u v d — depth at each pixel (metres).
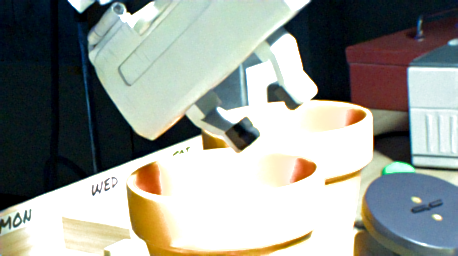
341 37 3.418
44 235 1.090
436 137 1.237
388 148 1.361
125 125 3.826
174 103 0.809
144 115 0.836
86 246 1.088
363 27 3.372
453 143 1.226
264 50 0.740
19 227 1.066
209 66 0.768
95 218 1.079
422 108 1.239
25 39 3.941
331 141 0.926
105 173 1.148
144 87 0.822
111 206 1.155
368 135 0.957
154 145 3.769
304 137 0.922
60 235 1.106
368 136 0.957
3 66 4.115
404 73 1.514
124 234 1.050
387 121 1.491
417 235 0.721
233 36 0.741
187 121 3.662
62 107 3.984
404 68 1.512
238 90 1.300
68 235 1.102
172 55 0.787
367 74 1.557
